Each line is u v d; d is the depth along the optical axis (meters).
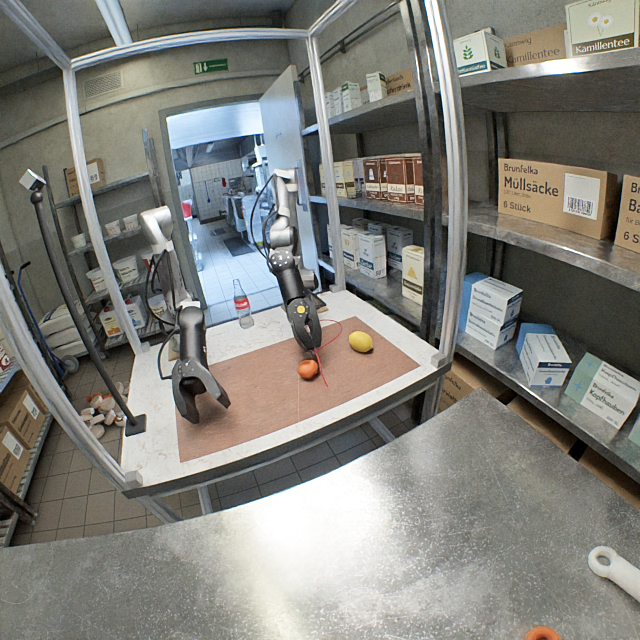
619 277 0.376
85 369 2.146
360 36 1.269
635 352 0.584
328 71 1.793
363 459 0.334
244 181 8.367
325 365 0.756
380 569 0.202
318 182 2.637
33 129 1.481
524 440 0.297
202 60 1.954
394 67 1.228
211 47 1.920
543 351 0.684
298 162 1.955
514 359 0.821
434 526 0.234
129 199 2.251
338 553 0.226
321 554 0.227
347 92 1.205
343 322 0.941
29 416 1.175
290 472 1.225
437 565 0.192
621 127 0.440
